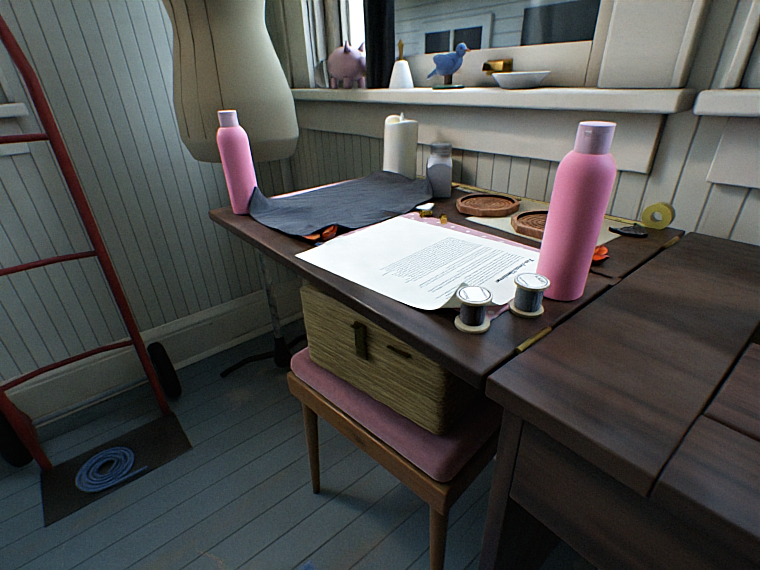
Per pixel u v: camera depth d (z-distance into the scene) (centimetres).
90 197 118.3
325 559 90.4
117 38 109.5
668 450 25.1
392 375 64.2
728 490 22.6
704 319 37.7
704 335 35.5
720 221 58.4
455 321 38.2
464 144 86.1
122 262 129.9
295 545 93.3
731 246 52.2
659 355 33.3
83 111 110.4
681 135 58.5
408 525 96.5
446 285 45.0
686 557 25.0
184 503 103.5
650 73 57.3
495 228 61.1
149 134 122.1
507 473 35.6
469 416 66.7
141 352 117.6
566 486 30.7
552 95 64.2
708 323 37.1
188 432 124.4
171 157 128.1
